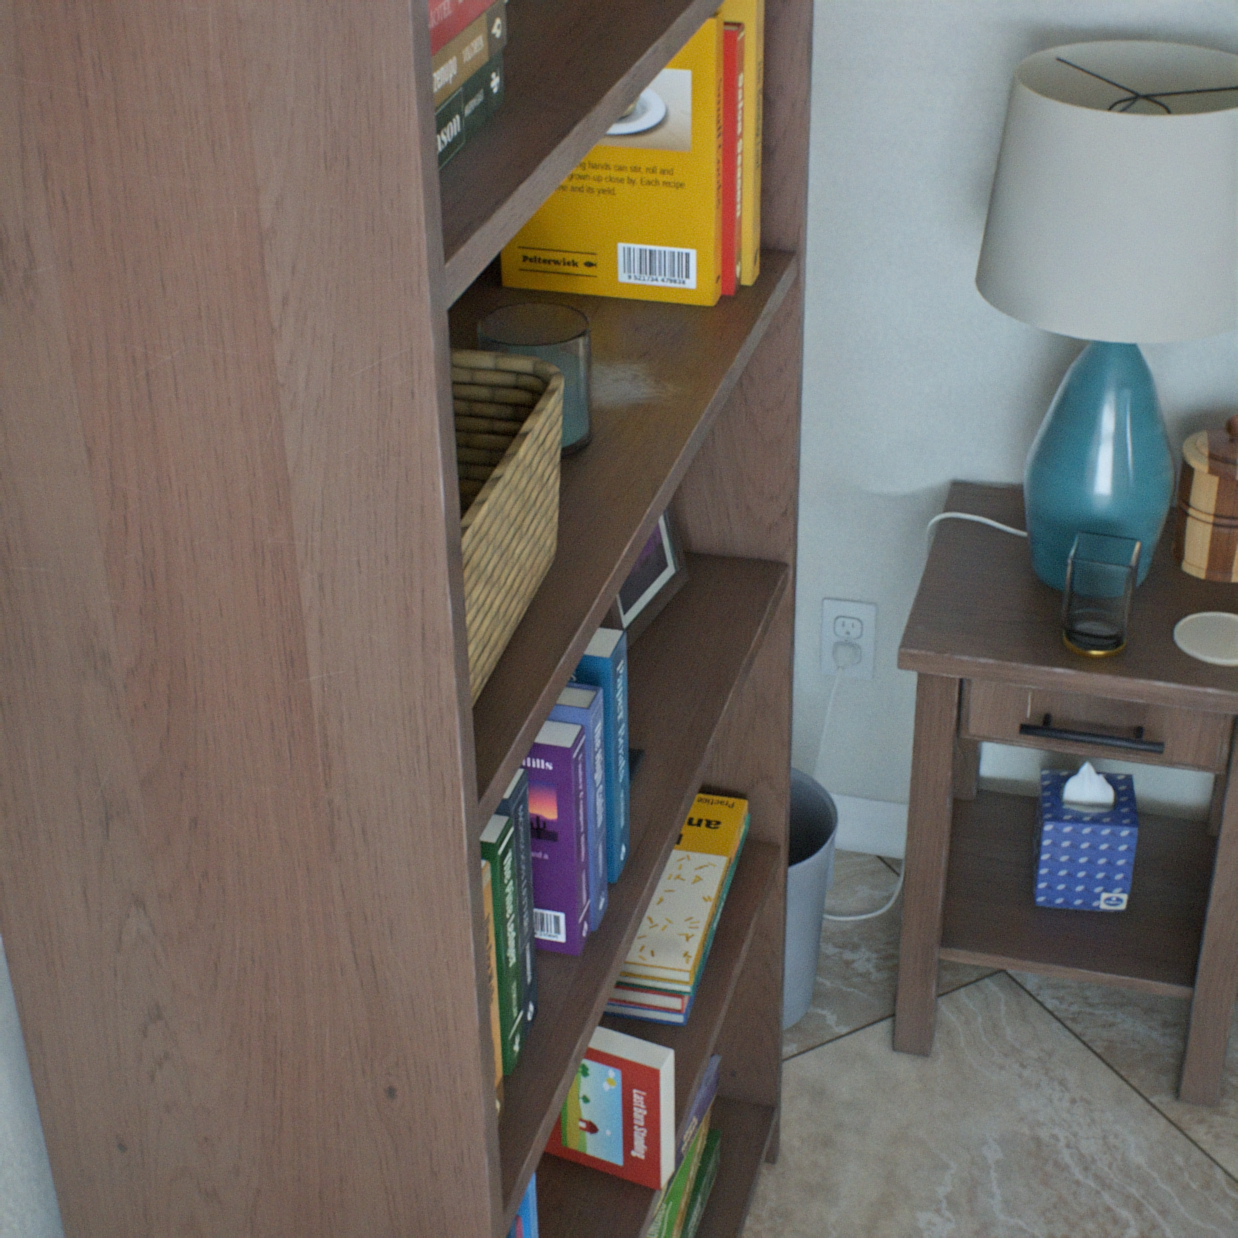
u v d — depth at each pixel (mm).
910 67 2365
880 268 2493
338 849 1158
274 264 985
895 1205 2361
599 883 1541
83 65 960
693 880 2032
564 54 1293
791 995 2577
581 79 1249
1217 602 2334
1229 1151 2424
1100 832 2485
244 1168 1312
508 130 1170
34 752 1183
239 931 1210
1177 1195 2367
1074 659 2237
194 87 951
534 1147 1369
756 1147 2315
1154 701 2209
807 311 2546
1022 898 2566
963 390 2542
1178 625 2281
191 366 1026
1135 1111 2480
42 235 1012
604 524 1432
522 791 1366
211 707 1131
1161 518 2306
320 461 1034
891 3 2336
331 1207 1309
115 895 1223
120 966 1251
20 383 1059
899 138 2409
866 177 2443
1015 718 2296
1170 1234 2319
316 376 1010
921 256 2472
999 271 2162
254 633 1098
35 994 1284
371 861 1156
